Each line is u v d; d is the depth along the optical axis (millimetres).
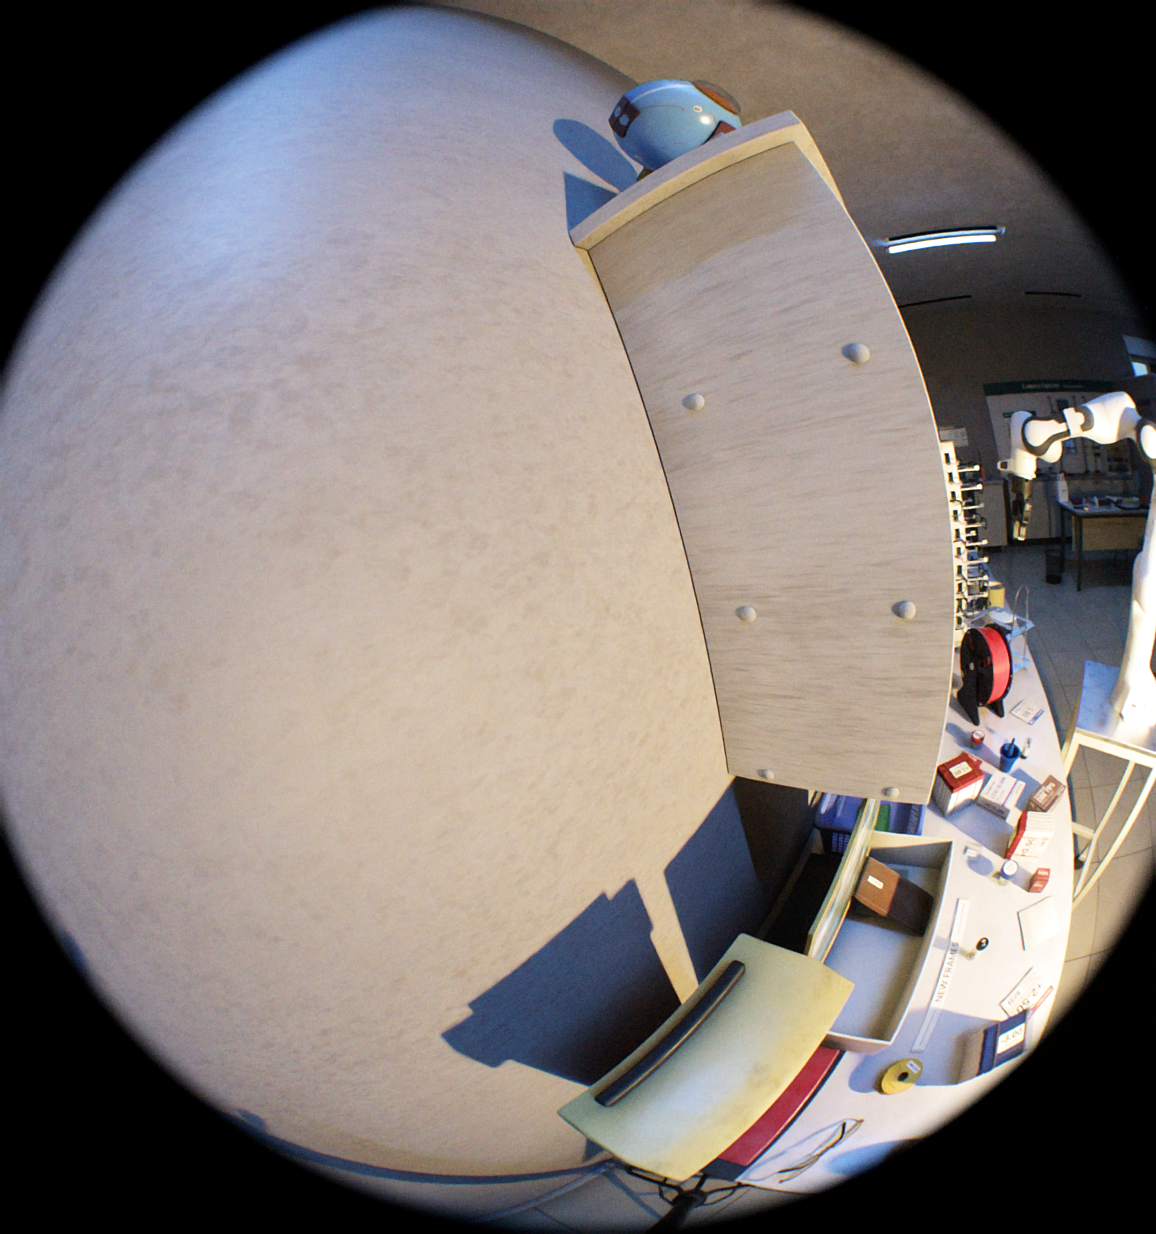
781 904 503
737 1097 72
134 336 55
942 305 2423
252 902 93
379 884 138
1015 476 577
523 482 205
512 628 199
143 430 73
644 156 212
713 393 239
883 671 220
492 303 189
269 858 105
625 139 196
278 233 94
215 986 56
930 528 171
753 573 271
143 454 75
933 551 174
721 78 408
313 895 114
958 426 3237
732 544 275
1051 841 234
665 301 229
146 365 66
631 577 262
